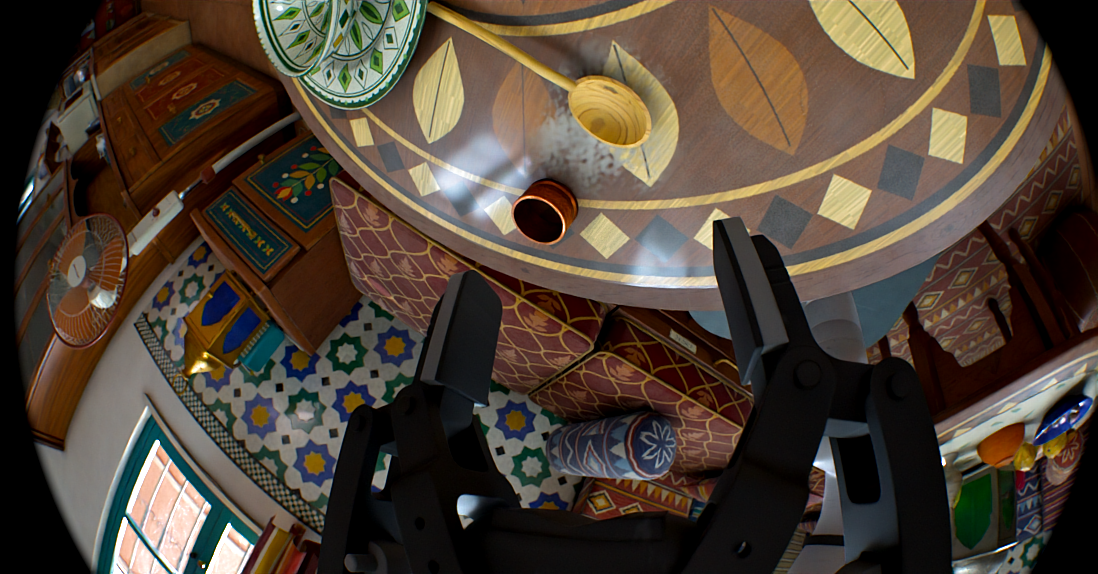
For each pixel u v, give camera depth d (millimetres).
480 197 289
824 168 151
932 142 95
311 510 669
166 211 475
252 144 730
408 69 207
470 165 265
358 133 280
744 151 171
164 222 483
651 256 265
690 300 283
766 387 51
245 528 538
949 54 52
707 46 134
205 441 573
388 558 55
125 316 496
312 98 260
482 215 306
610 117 188
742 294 58
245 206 595
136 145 416
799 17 97
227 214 559
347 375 944
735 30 120
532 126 217
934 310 572
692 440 793
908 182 122
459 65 195
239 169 909
